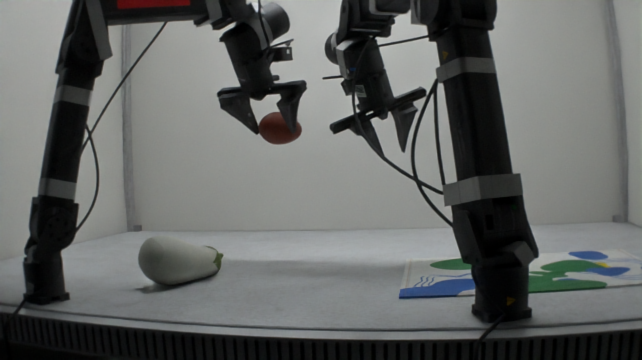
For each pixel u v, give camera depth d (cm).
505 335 58.5
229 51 98.0
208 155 165.7
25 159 125.6
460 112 66.5
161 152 168.9
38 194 79.5
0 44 115.2
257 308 75.1
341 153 157.5
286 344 63.1
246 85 100.7
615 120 141.0
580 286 74.2
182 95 166.6
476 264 62.7
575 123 143.6
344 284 88.3
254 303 78.0
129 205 169.9
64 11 138.8
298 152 160.0
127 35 167.7
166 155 168.6
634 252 96.3
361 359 61.7
